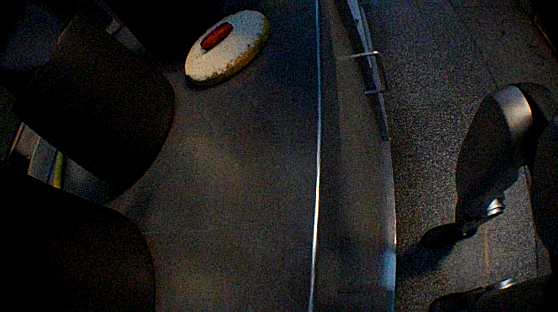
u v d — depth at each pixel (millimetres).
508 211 679
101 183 213
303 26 173
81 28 118
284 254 111
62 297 78
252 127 151
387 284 688
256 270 114
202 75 181
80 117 130
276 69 164
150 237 152
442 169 868
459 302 611
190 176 157
